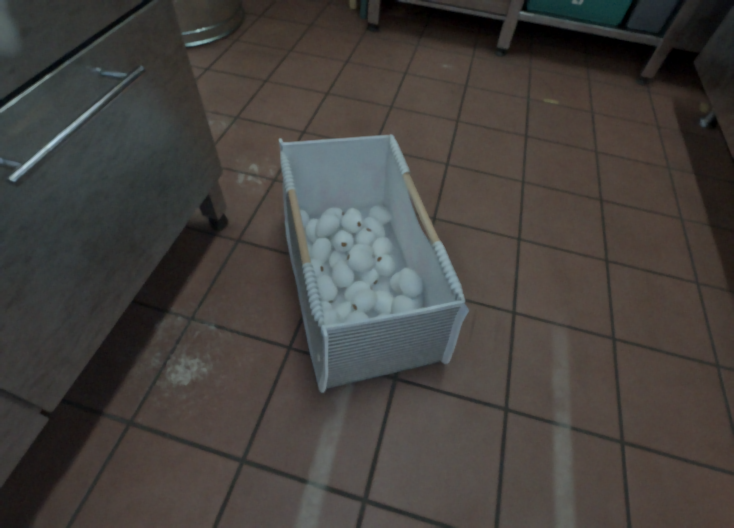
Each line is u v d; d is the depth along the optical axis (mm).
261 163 1032
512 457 659
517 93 1288
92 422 655
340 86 1253
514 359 760
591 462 661
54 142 385
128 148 534
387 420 684
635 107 1283
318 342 639
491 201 998
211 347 741
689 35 1224
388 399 706
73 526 573
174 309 781
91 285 531
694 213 1016
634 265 906
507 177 1054
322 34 1441
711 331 818
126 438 644
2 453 462
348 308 746
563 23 1288
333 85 1258
